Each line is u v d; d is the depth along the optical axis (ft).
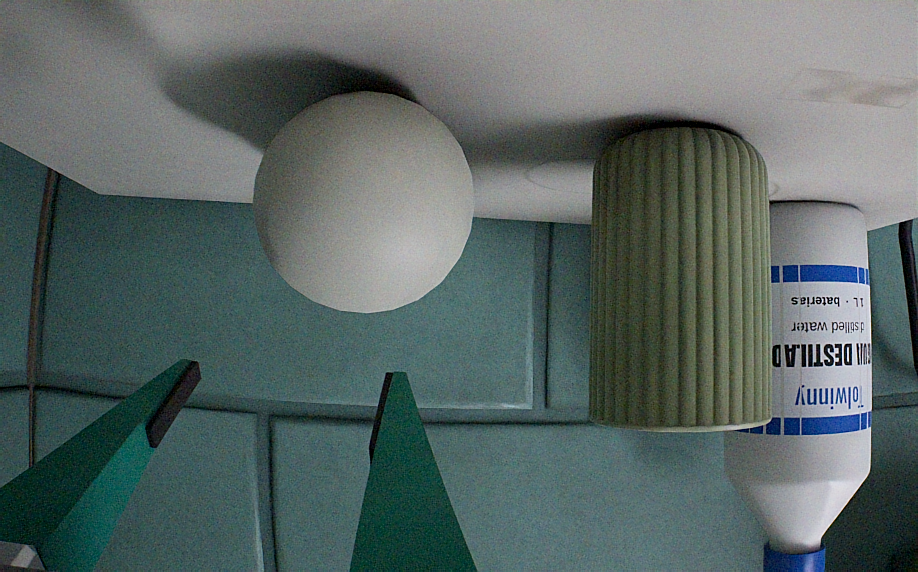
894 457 1.806
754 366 0.796
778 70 0.680
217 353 1.310
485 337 1.511
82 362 1.186
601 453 1.549
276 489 1.300
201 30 0.543
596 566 1.496
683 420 0.748
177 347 1.279
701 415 0.750
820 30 0.586
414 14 0.557
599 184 0.871
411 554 0.303
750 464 1.241
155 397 0.394
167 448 1.227
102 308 1.225
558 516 1.491
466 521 1.424
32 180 1.126
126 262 1.263
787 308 1.248
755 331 0.804
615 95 0.760
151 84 0.655
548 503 1.489
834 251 1.263
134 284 1.263
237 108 0.761
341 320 1.415
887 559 1.749
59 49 0.526
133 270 1.267
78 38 0.511
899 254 1.916
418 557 0.302
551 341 1.560
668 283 0.777
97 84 0.631
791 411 1.212
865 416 1.252
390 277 0.609
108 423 0.346
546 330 1.573
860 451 1.226
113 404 1.196
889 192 1.210
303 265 0.583
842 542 1.712
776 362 1.240
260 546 1.265
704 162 0.802
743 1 0.540
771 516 1.249
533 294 1.568
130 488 0.332
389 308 0.654
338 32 0.581
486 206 1.371
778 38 0.606
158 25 0.519
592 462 1.538
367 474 1.374
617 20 0.578
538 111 0.812
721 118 0.833
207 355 1.301
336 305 0.638
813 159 1.007
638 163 0.816
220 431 1.279
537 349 1.559
